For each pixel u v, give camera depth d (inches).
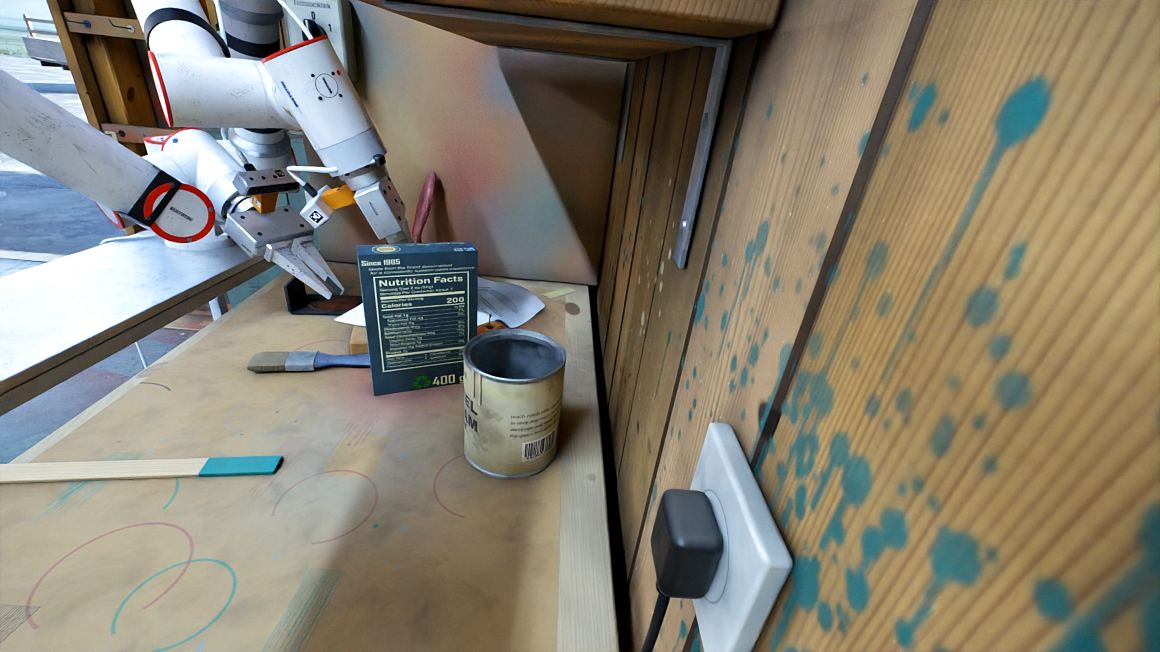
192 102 22.41
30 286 33.12
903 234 5.57
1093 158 3.63
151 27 23.39
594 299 44.55
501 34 19.43
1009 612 3.97
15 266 109.15
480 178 37.01
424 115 34.92
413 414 24.11
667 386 15.50
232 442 21.23
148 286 34.81
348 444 21.83
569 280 40.98
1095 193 3.60
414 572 16.73
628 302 25.06
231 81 23.04
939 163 5.12
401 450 21.83
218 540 17.05
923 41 5.51
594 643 15.25
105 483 18.68
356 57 33.19
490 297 33.82
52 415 69.53
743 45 11.23
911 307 5.34
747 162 10.43
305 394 24.65
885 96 6.09
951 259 4.86
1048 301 3.87
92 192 23.15
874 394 5.82
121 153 23.41
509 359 22.82
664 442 15.66
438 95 34.30
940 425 4.82
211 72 22.59
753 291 9.54
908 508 5.14
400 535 17.96
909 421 5.23
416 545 17.66
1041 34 4.12
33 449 19.82
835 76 7.24
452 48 32.93
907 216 5.53
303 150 75.74
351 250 39.73
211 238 41.62
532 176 36.94
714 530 8.52
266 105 24.19
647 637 10.88
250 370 25.57
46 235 125.97
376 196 24.40
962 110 4.88
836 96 7.17
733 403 10.06
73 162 21.92
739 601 7.71
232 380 25.06
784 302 8.23
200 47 23.16
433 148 35.98
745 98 10.95
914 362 5.23
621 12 9.23
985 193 4.53
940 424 4.82
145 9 23.99
